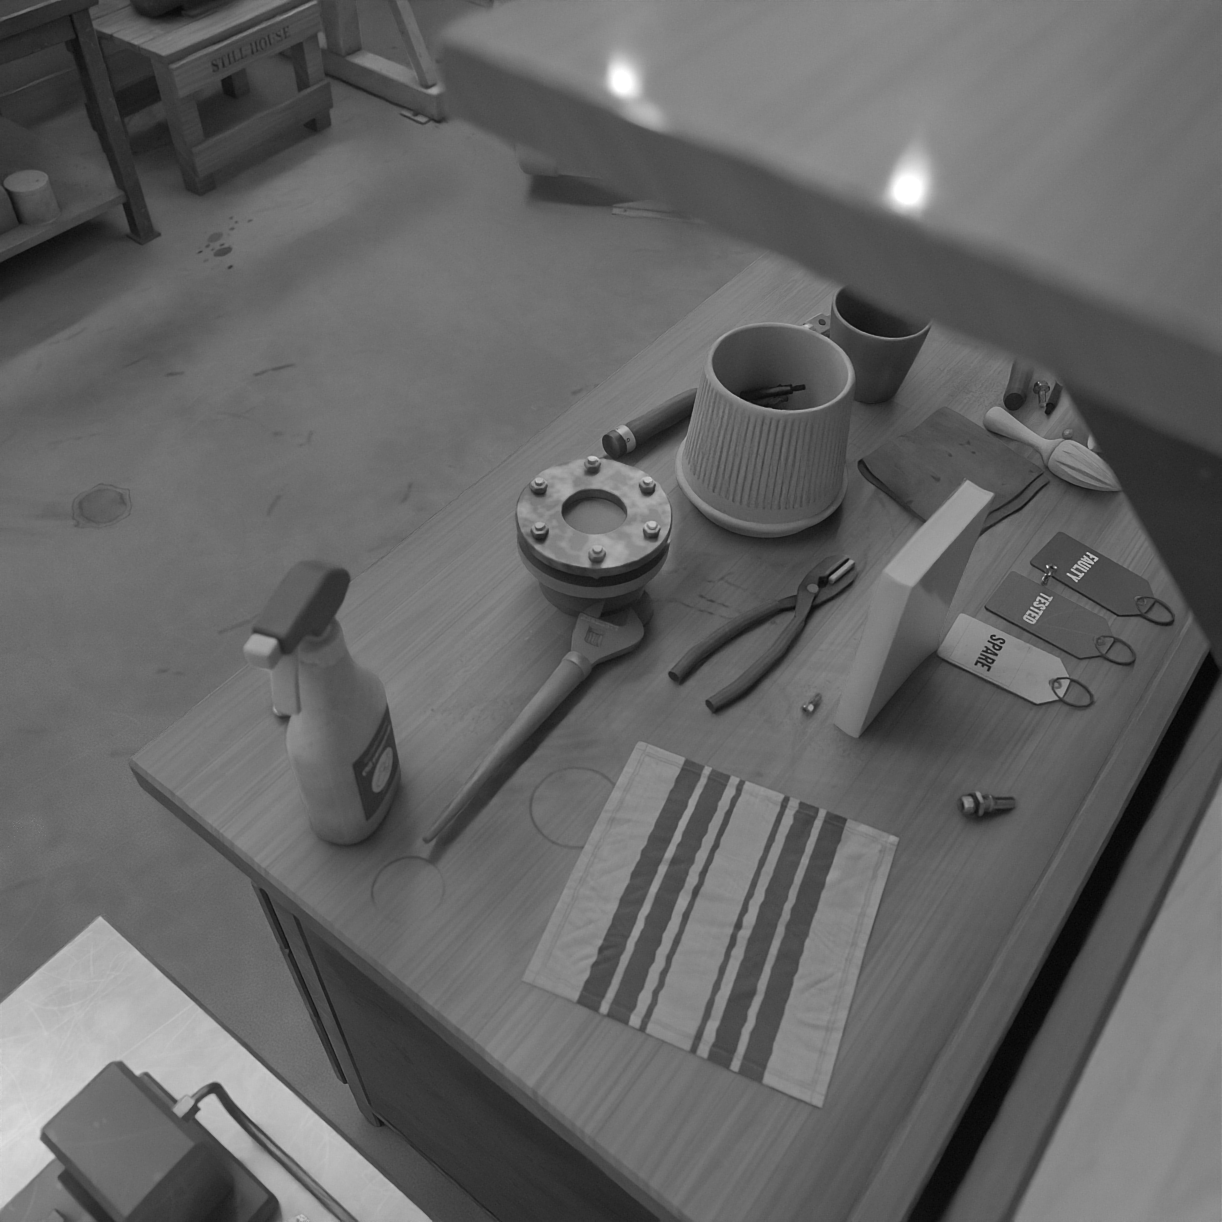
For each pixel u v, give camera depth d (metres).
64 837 1.848
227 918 1.769
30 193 2.690
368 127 3.409
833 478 1.061
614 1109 0.745
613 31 0.310
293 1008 1.682
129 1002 0.878
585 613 0.992
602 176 0.302
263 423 2.524
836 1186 0.720
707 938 0.823
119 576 2.217
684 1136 0.736
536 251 3.010
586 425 1.188
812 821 0.889
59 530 2.290
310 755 0.774
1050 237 0.250
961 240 0.250
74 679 2.053
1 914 1.759
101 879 1.803
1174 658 0.922
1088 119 0.288
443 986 0.794
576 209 3.153
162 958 1.724
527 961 0.808
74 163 2.943
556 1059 0.765
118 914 1.767
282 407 2.562
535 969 0.803
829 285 1.372
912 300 0.266
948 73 0.301
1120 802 0.831
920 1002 0.800
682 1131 0.738
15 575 2.208
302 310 2.801
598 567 0.941
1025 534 1.108
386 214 3.099
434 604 1.021
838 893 0.850
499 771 0.910
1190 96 0.298
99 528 2.298
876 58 0.306
